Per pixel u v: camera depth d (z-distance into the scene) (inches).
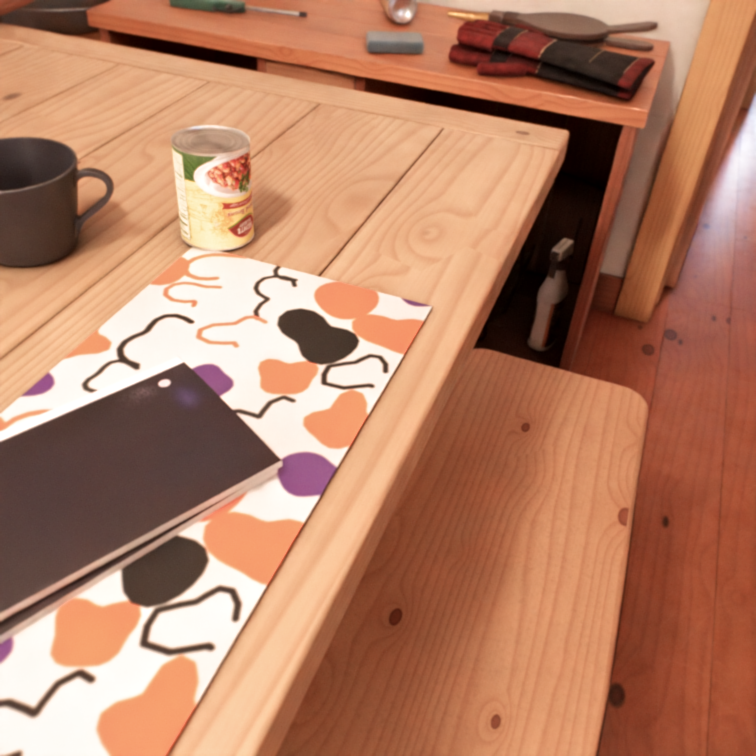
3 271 28.46
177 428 21.56
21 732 15.58
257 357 25.12
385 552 34.09
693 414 68.79
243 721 16.10
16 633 17.24
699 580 55.10
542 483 37.70
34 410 22.73
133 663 16.83
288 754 27.22
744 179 107.03
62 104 40.72
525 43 53.21
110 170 35.13
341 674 29.61
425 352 25.95
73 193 28.14
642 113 50.74
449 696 29.14
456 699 29.06
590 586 33.23
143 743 15.53
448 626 31.42
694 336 77.91
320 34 59.60
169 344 25.42
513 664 30.27
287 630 17.76
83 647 17.06
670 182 69.57
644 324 79.10
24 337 25.59
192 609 17.92
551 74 53.13
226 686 16.66
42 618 17.56
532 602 32.48
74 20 69.73
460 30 55.49
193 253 29.80
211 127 29.82
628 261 76.66
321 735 27.78
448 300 28.39
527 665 30.26
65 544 18.42
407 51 56.70
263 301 27.56
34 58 45.84
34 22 69.18
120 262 29.40
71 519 18.98
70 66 45.10
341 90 44.23
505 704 29.00
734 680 49.30
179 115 40.34
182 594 18.21
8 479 19.86
